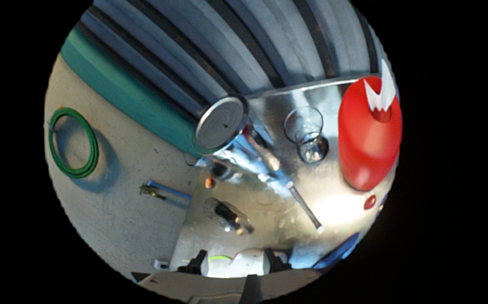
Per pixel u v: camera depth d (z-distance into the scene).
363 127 0.104
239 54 0.312
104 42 0.334
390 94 0.070
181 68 0.417
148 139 0.806
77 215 0.377
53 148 0.322
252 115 0.198
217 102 0.249
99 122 0.602
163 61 0.387
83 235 0.328
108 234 0.501
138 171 0.738
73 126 0.482
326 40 0.216
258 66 0.315
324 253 0.128
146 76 0.467
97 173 0.561
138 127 0.768
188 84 0.437
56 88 0.367
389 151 0.070
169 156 0.893
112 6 0.231
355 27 0.136
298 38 0.223
